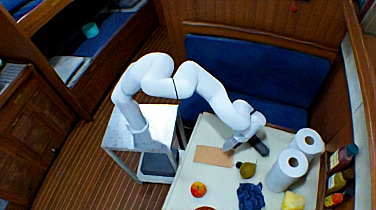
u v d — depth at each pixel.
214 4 1.071
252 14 1.049
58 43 2.136
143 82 0.672
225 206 0.928
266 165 0.995
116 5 2.388
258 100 1.502
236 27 1.128
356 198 0.593
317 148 0.762
